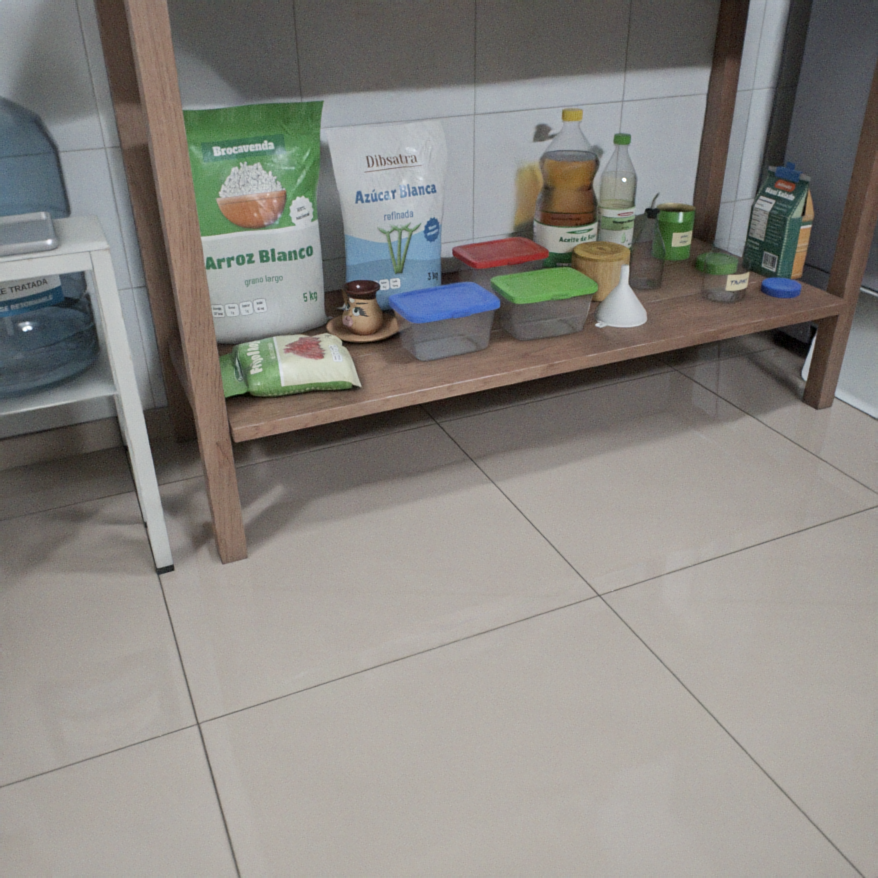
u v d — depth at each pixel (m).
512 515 1.519
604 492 1.578
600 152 1.900
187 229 1.145
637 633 1.256
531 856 0.953
